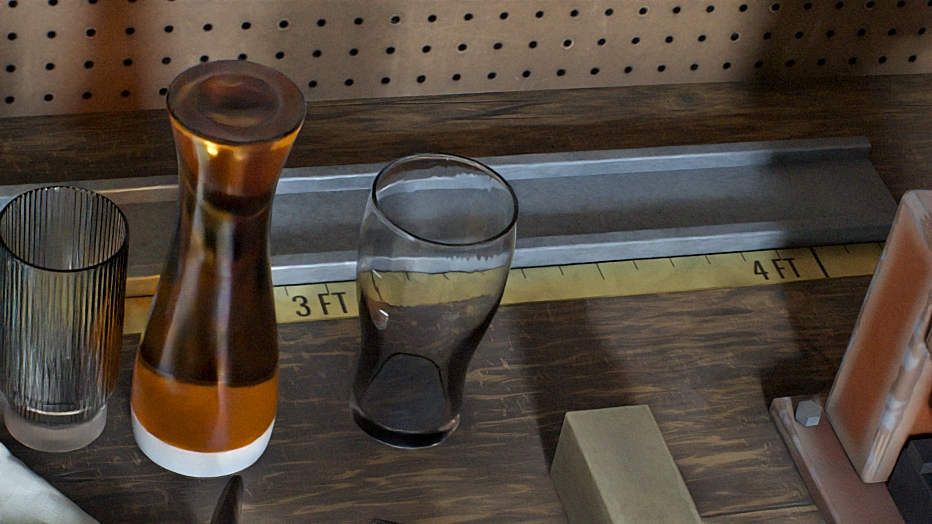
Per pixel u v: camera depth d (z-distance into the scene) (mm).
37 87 1404
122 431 1222
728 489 1262
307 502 1204
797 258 1430
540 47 1501
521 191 1432
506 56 1498
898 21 1578
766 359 1352
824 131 1545
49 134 1407
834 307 1400
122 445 1214
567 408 1292
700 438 1291
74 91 1415
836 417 1283
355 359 1295
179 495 1193
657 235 1401
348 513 1203
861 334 1246
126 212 1356
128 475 1198
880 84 1601
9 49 1378
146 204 1364
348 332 1312
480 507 1222
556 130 1495
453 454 1249
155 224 1351
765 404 1322
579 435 1202
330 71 1464
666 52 1536
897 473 1247
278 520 1191
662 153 1468
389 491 1220
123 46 1402
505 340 1328
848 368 1264
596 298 1370
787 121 1546
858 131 1551
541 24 1487
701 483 1263
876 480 1259
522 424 1276
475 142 1471
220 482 1205
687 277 1397
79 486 1186
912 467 1230
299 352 1292
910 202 1184
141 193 1360
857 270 1430
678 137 1511
